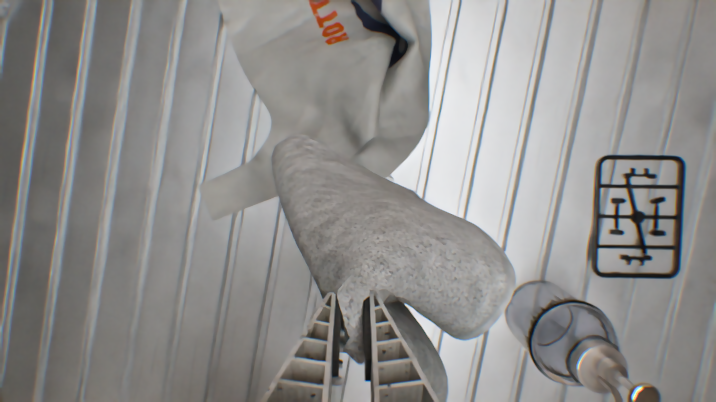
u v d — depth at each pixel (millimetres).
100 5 500
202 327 518
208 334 518
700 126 487
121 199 512
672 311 503
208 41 498
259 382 520
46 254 519
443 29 489
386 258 176
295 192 294
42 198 515
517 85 490
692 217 499
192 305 517
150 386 524
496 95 492
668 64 484
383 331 157
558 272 501
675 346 502
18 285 522
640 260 494
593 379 360
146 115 505
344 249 191
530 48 488
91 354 525
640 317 501
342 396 519
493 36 500
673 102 489
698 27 481
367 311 164
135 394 526
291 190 303
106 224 524
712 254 495
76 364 526
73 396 528
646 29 483
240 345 518
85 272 519
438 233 214
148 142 507
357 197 259
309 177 310
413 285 184
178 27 507
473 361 512
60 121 509
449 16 489
